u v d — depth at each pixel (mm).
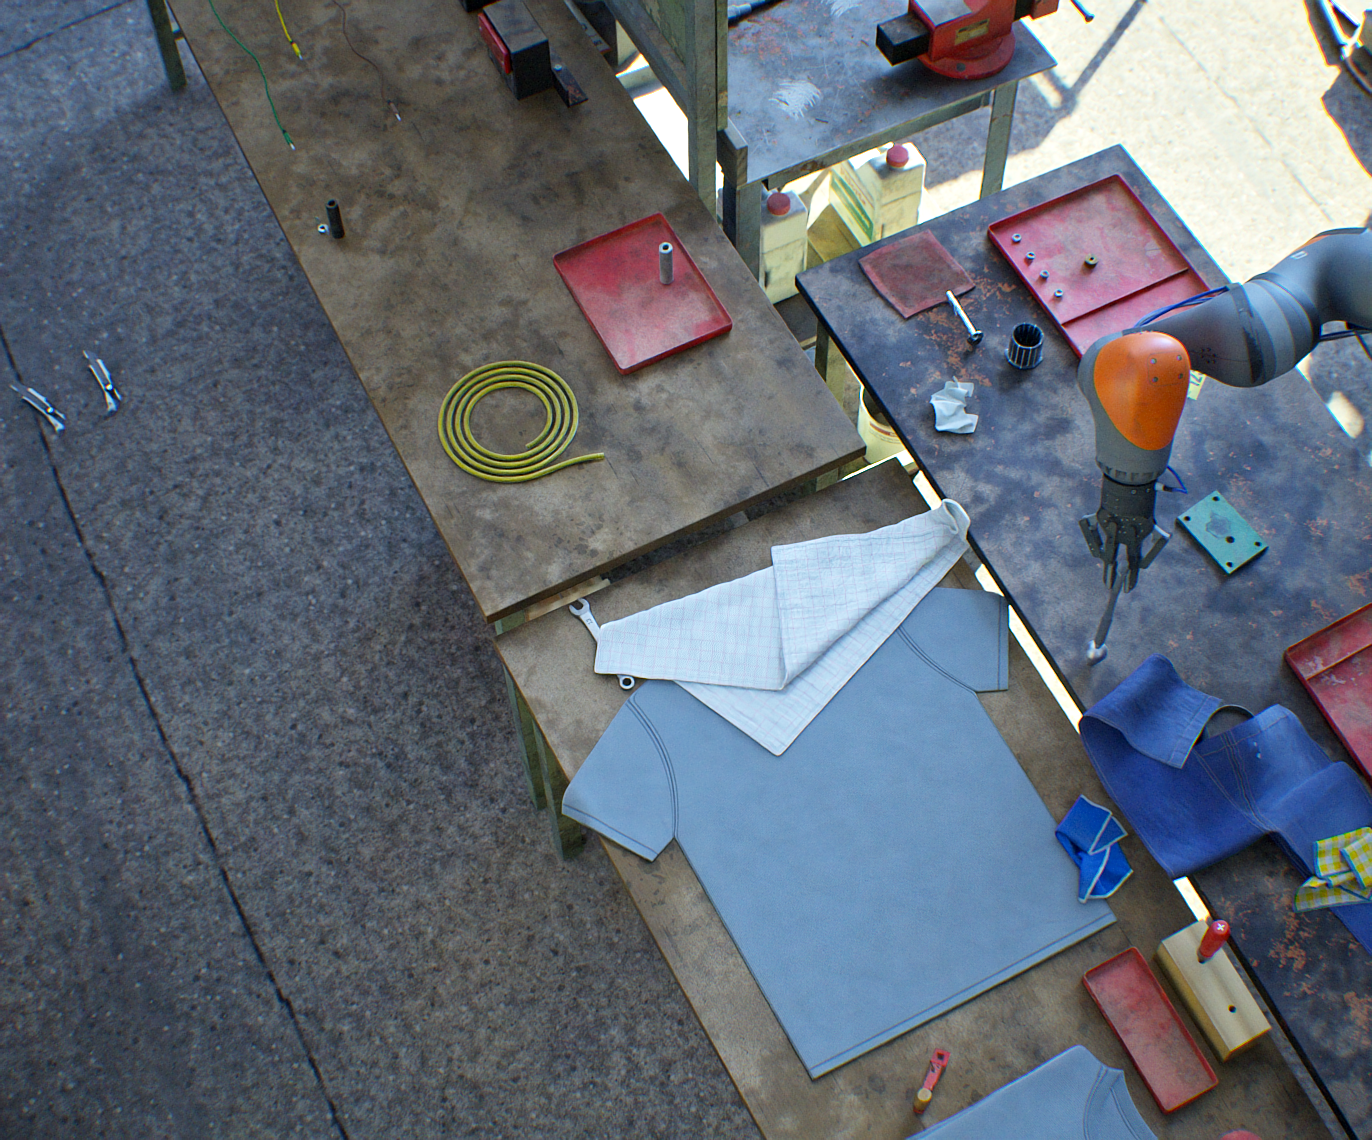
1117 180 3620
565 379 3439
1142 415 2786
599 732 3191
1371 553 3260
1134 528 2904
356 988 3826
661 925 3041
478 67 3776
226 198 4726
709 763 3159
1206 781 3059
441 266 3556
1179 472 3337
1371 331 2994
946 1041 2947
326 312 3516
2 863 3948
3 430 4433
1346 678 3152
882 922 3032
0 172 4791
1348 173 4722
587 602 3292
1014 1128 2847
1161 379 2763
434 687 4122
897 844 3091
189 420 4434
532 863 3943
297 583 4238
